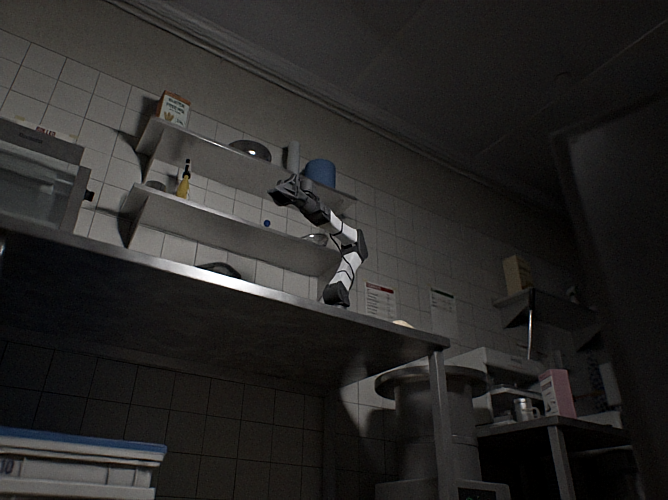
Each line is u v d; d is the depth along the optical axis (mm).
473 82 3245
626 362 640
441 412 1682
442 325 2978
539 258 3880
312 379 2203
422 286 3029
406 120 3552
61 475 1116
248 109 2862
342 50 3058
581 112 3444
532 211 4103
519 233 3881
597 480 2688
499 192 3891
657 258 665
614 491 2477
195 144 2290
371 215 3045
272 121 2926
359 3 2788
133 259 1299
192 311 1570
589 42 2965
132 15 2686
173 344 1846
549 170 3985
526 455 2743
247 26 2932
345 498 2196
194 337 1775
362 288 2760
